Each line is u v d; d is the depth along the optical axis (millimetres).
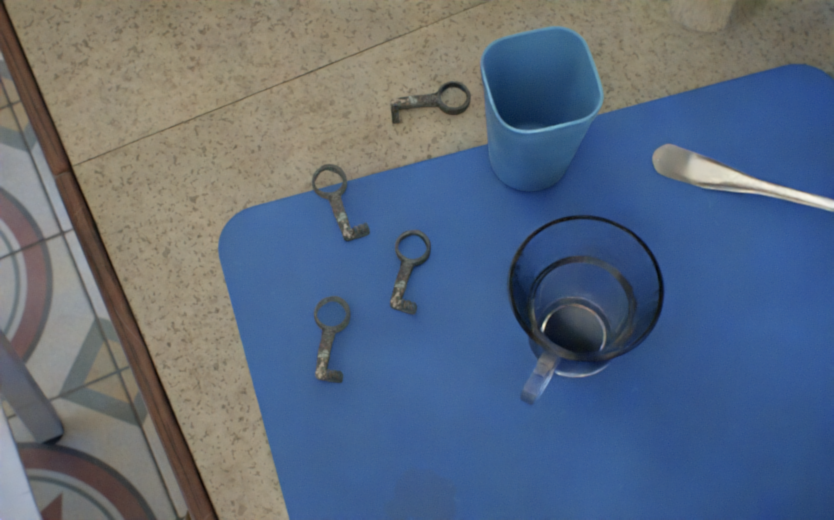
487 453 890
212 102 981
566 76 917
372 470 886
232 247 939
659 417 899
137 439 1835
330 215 948
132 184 958
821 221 949
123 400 1854
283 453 889
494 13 1009
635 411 901
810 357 915
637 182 959
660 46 1000
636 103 984
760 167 963
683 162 961
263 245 940
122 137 971
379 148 970
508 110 951
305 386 905
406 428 896
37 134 973
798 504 880
